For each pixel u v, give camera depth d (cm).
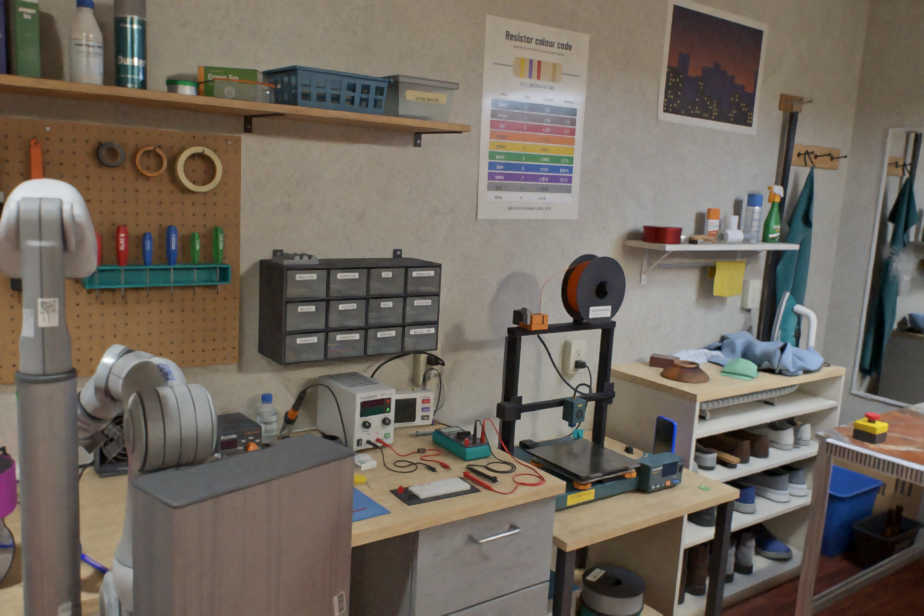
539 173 251.0
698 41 284.7
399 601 174.4
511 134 242.0
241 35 189.3
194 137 184.4
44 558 76.1
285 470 82.6
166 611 75.6
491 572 181.5
